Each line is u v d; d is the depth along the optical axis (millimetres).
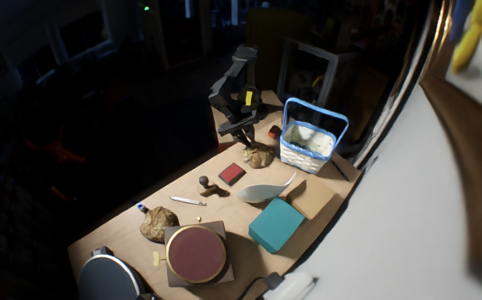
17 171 559
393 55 2838
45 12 1086
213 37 4028
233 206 509
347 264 167
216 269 299
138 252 386
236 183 565
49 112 993
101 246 374
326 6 3478
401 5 1881
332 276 174
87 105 1353
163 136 1945
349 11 3086
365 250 154
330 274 186
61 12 1426
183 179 570
